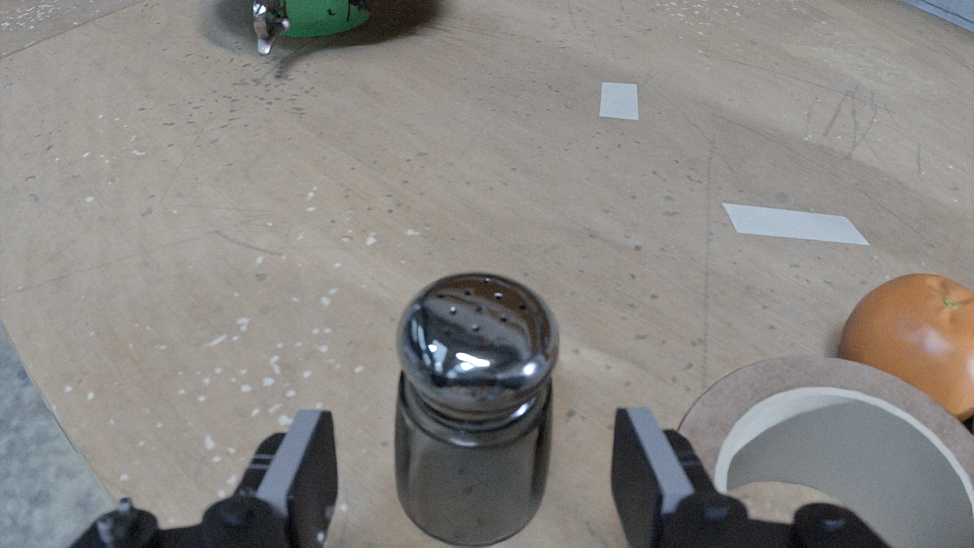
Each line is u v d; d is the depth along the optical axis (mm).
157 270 289
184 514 207
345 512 214
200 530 108
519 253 312
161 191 331
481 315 167
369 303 284
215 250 301
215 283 286
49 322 261
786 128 416
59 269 285
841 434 207
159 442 226
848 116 438
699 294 300
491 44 473
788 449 216
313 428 138
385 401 248
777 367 205
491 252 312
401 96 411
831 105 447
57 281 279
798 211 351
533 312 170
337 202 332
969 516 168
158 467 218
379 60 446
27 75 424
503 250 313
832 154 398
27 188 328
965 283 317
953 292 232
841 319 293
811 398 198
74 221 310
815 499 225
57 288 276
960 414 219
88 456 217
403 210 330
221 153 358
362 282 292
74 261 289
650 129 401
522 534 213
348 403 246
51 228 305
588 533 214
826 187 370
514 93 422
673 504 117
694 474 129
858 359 237
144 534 98
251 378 251
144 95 403
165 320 268
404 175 351
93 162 347
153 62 437
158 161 350
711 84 452
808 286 308
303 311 278
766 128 414
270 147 364
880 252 331
